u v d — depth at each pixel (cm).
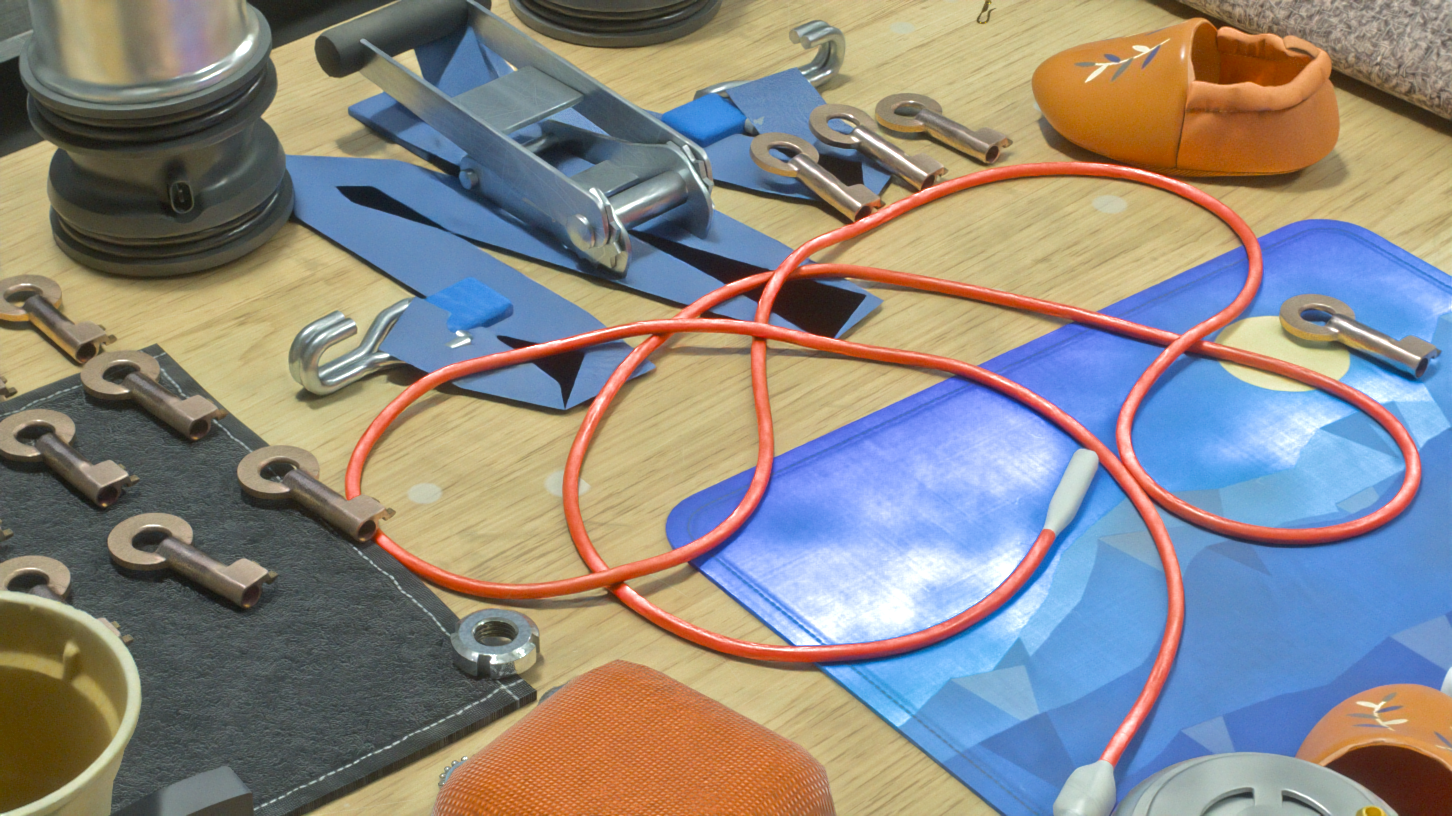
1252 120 116.0
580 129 116.3
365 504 97.9
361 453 101.6
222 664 92.8
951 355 107.8
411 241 112.9
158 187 110.1
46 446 100.4
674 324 107.0
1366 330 107.4
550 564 97.7
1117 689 92.8
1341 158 119.5
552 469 101.9
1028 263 112.8
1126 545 98.7
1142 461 102.5
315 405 104.7
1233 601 96.4
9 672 82.4
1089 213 115.8
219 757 89.4
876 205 114.7
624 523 99.5
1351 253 113.4
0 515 98.7
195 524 98.5
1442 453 103.1
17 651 82.3
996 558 98.0
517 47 118.1
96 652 80.9
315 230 113.9
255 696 91.6
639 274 111.3
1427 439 103.8
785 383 106.2
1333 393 105.6
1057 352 107.7
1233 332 109.0
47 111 109.1
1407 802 88.2
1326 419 104.6
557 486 101.1
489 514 99.8
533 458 102.4
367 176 116.6
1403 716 86.0
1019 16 128.8
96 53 106.4
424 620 94.7
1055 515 98.7
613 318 109.4
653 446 103.0
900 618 95.4
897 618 95.4
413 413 104.4
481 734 90.9
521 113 114.7
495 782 81.2
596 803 80.5
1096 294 111.2
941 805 88.7
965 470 101.9
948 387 105.8
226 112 108.8
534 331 108.1
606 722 83.1
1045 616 95.6
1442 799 88.2
